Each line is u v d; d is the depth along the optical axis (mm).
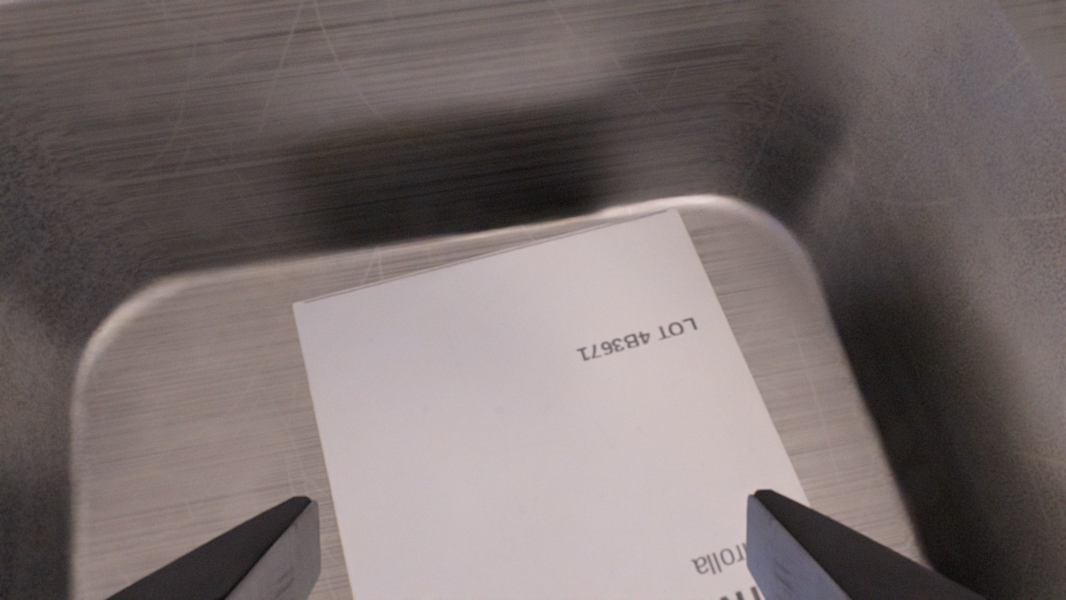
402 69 262
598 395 247
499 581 223
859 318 311
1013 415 242
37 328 286
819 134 307
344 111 272
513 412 244
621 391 248
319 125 275
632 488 235
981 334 250
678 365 252
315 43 247
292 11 236
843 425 311
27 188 263
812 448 306
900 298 286
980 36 236
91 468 294
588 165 322
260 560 116
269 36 242
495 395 246
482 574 224
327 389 245
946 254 261
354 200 311
